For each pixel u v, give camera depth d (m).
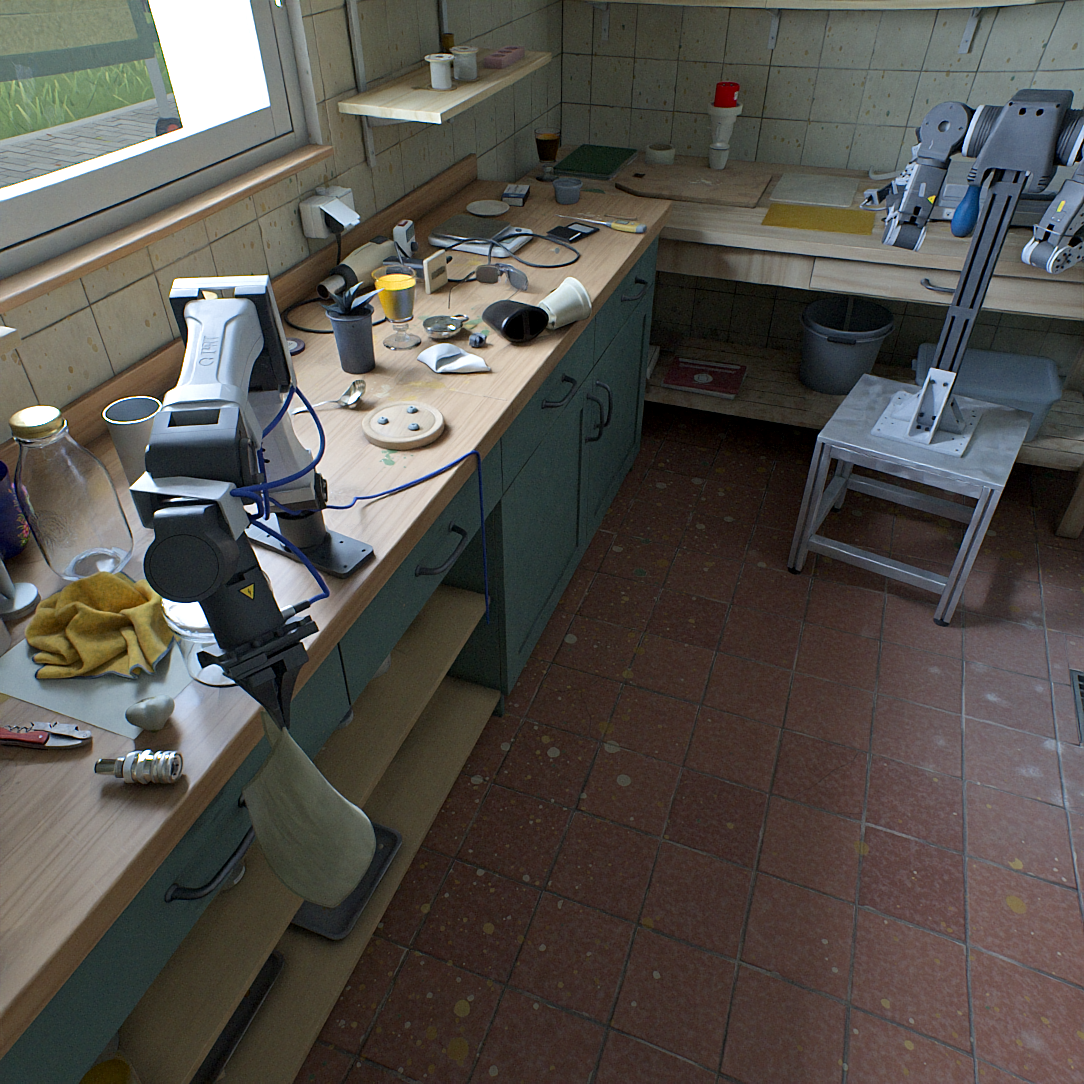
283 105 1.852
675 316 3.548
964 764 2.068
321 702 1.224
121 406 1.257
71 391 1.461
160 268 1.586
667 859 1.870
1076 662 2.322
